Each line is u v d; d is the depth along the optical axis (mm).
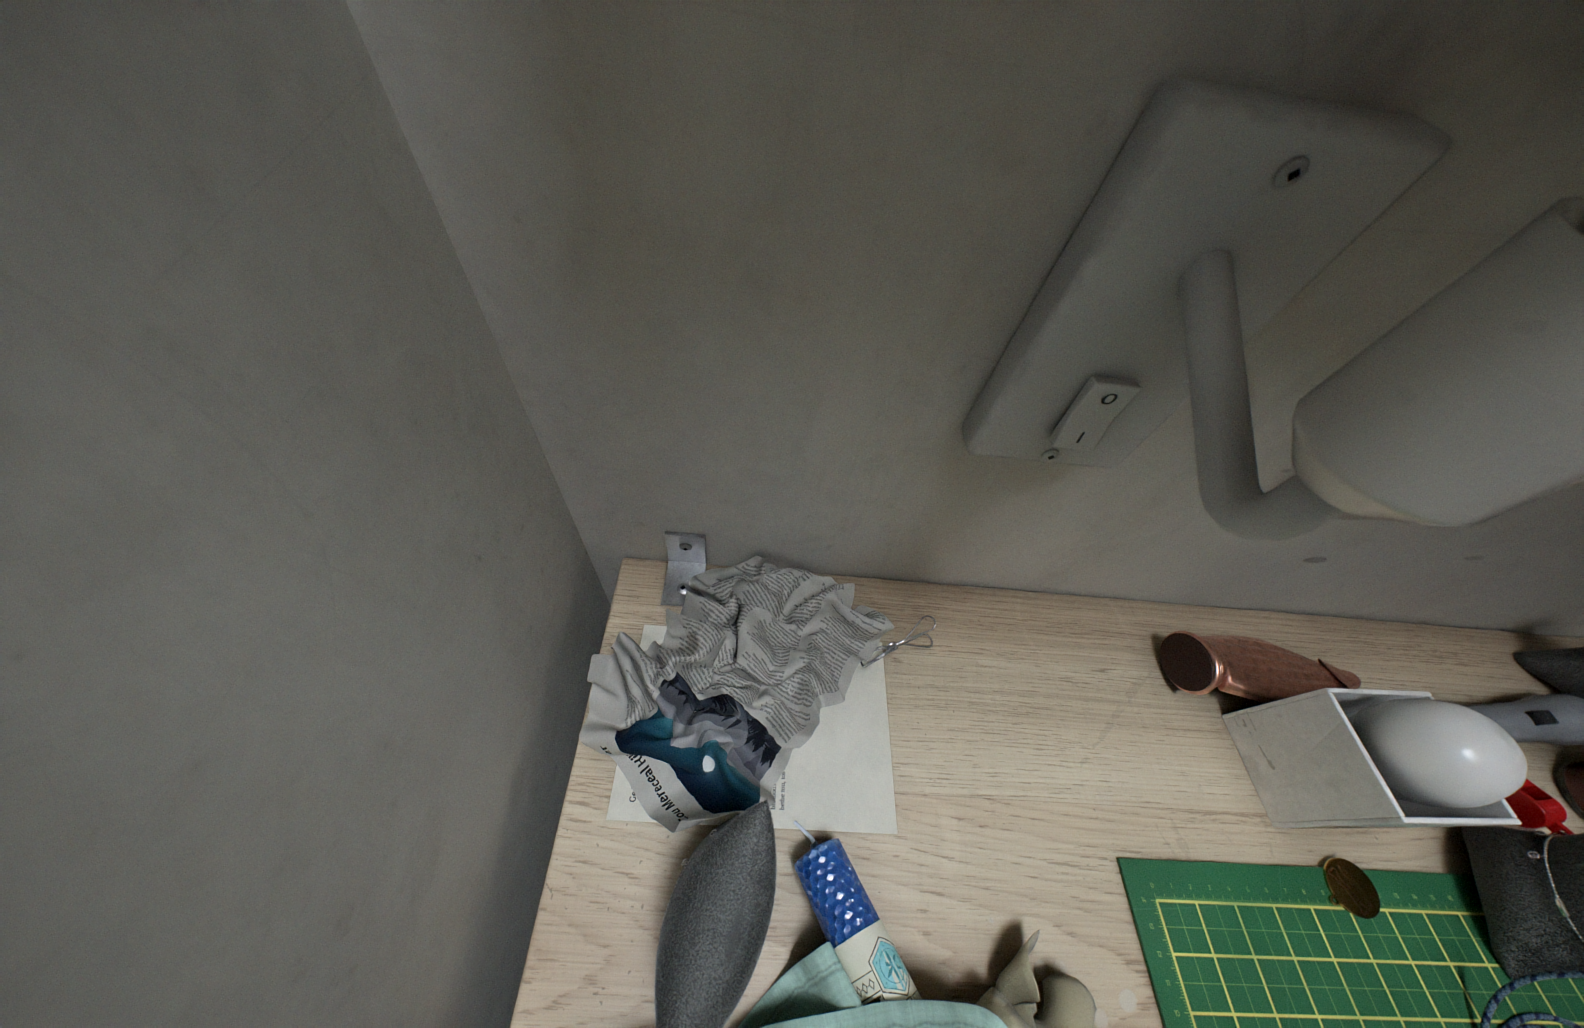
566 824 290
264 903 136
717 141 160
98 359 92
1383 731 285
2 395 80
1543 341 81
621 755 310
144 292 98
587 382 246
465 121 158
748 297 205
